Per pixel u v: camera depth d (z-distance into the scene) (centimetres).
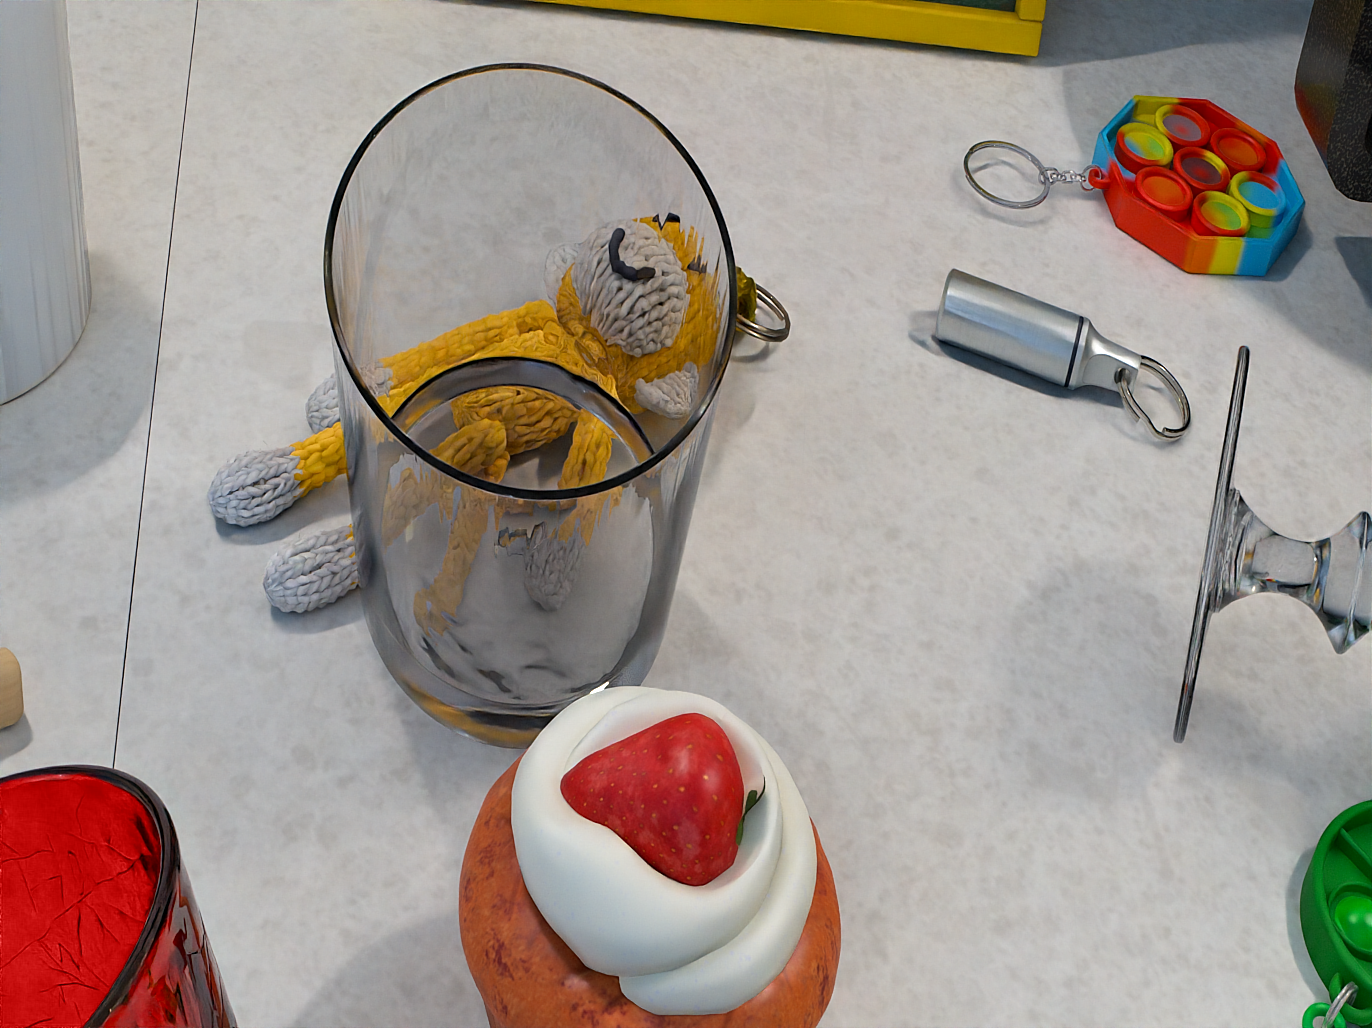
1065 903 46.8
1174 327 59.7
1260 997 46.3
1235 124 64.7
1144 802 49.0
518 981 36.7
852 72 64.3
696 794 36.0
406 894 43.8
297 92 58.8
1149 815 48.8
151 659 46.2
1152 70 67.5
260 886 43.3
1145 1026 45.2
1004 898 46.6
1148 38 68.6
